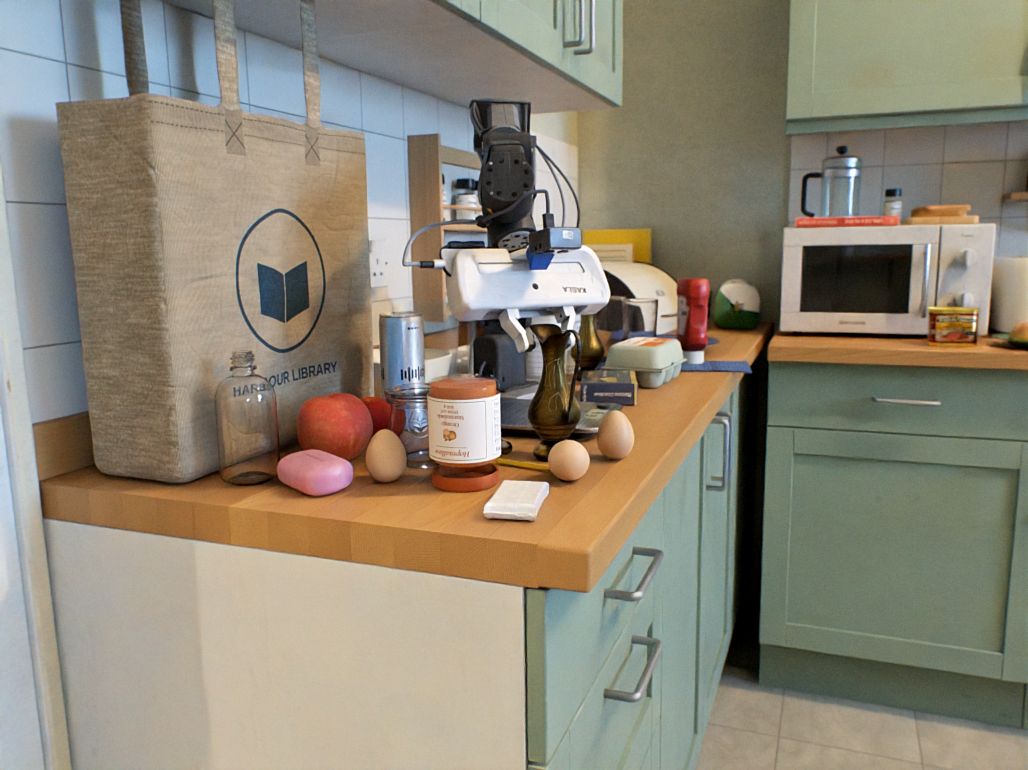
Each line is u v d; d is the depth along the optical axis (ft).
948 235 6.235
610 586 2.881
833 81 6.720
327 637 2.496
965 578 6.175
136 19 2.948
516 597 2.240
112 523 2.744
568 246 2.893
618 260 8.378
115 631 2.822
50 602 2.879
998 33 6.264
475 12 3.642
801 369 6.330
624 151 8.434
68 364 2.982
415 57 4.371
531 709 2.285
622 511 2.470
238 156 2.888
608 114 8.431
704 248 8.304
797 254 6.641
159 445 2.744
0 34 2.687
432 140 5.148
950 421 6.015
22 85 2.766
